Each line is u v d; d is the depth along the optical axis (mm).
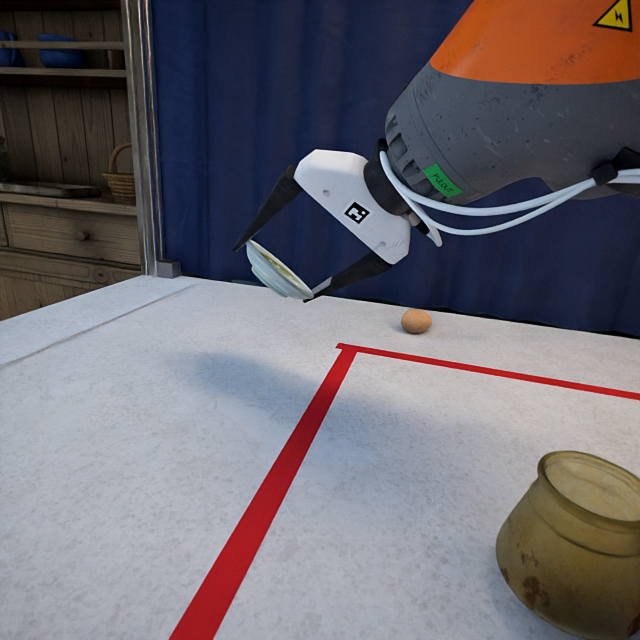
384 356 645
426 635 258
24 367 534
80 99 1621
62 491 345
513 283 836
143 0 818
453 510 356
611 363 682
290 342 671
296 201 902
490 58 245
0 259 1397
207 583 279
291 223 922
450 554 314
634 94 225
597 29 211
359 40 777
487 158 280
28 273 1394
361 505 354
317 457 409
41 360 555
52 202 1258
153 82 870
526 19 226
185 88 891
